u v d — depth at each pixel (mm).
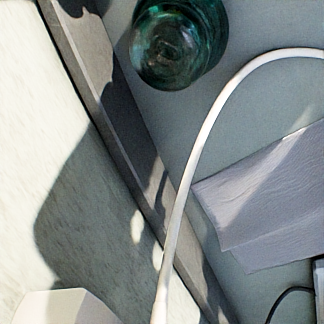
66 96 187
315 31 225
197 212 359
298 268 430
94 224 202
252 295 477
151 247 287
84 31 190
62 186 174
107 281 205
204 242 394
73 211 181
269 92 263
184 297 346
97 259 198
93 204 205
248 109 274
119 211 240
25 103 147
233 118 280
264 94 264
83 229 189
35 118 155
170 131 290
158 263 296
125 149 235
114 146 229
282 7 214
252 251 401
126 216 250
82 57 186
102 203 217
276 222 347
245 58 243
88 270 186
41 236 149
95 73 202
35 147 153
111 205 229
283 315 523
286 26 224
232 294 476
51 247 155
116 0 209
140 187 256
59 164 173
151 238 291
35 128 154
